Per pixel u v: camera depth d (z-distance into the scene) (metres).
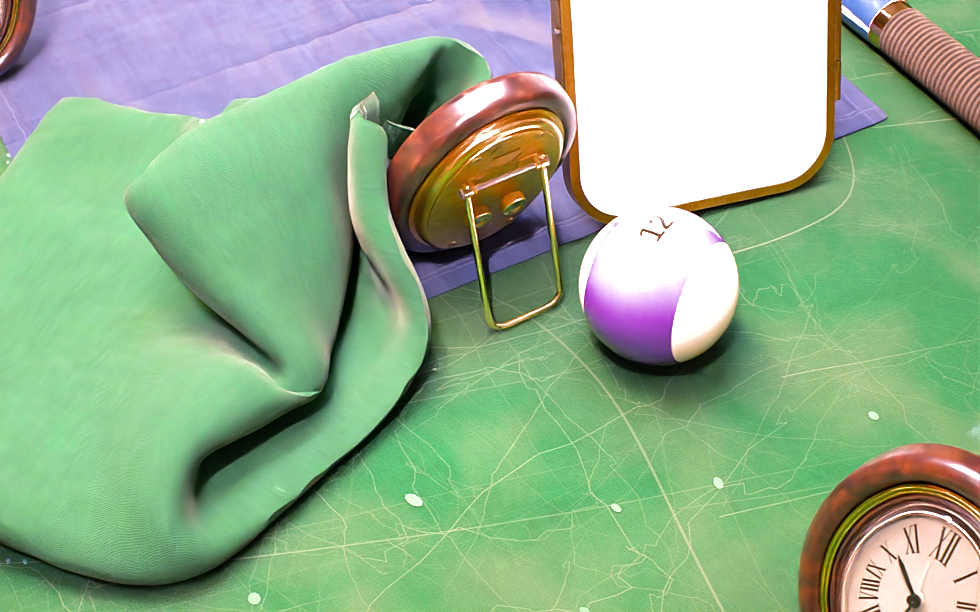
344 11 0.690
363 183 0.514
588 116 0.564
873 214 0.603
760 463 0.516
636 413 0.531
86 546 0.469
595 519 0.500
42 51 0.672
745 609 0.476
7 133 0.631
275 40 0.677
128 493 0.471
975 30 0.692
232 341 0.523
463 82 0.563
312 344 0.505
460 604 0.477
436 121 0.503
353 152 0.515
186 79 0.657
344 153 0.533
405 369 0.523
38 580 0.480
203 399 0.481
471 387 0.539
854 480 0.421
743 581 0.484
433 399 0.535
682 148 0.584
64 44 0.676
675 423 0.528
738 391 0.538
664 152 0.582
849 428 0.527
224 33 0.681
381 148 0.512
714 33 0.566
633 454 0.519
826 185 0.614
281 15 0.690
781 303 0.568
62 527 0.472
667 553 0.491
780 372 0.545
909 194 0.612
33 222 0.561
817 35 0.582
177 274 0.505
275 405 0.492
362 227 0.520
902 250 0.589
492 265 0.579
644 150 0.578
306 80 0.525
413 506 0.503
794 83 0.588
